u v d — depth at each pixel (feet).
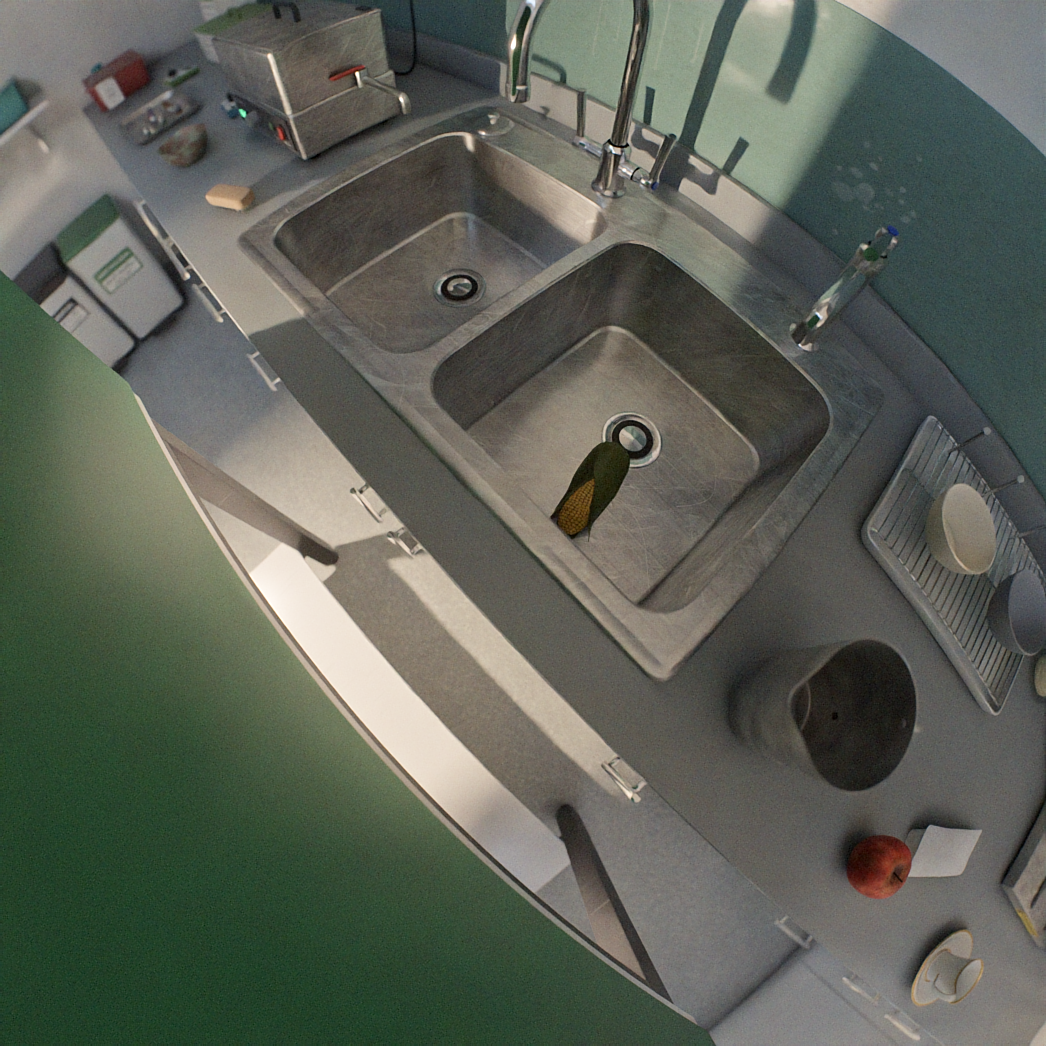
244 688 0.942
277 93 1.534
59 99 2.280
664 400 2.278
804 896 1.217
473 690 4.193
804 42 0.975
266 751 0.824
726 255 1.854
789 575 1.504
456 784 3.277
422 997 0.533
